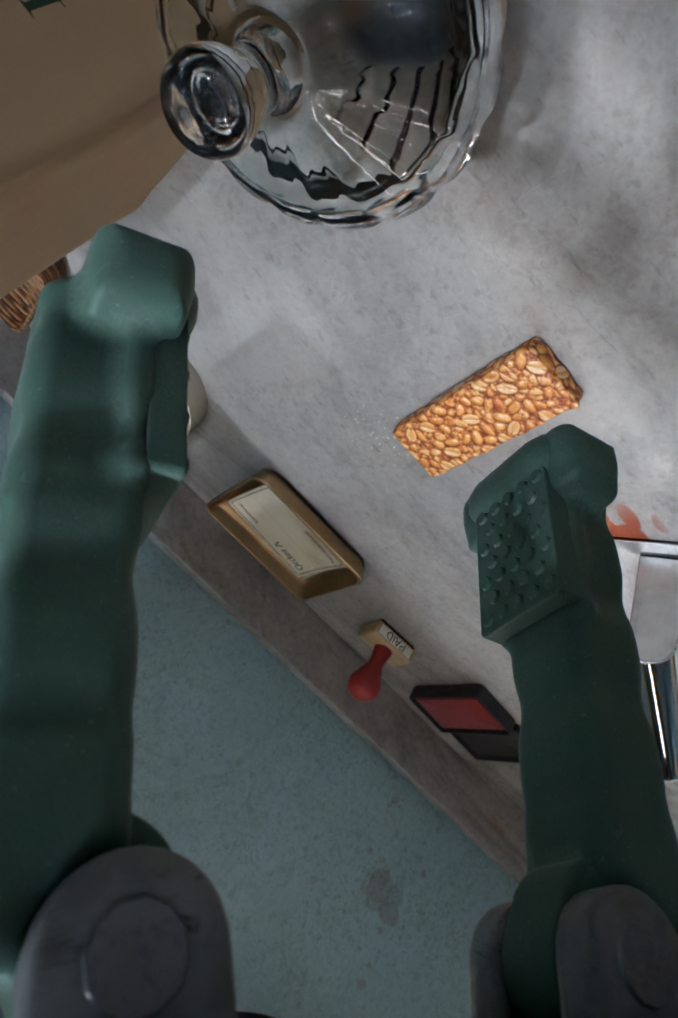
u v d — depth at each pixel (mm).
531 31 270
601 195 300
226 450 571
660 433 367
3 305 541
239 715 635
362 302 401
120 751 70
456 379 408
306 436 509
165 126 305
